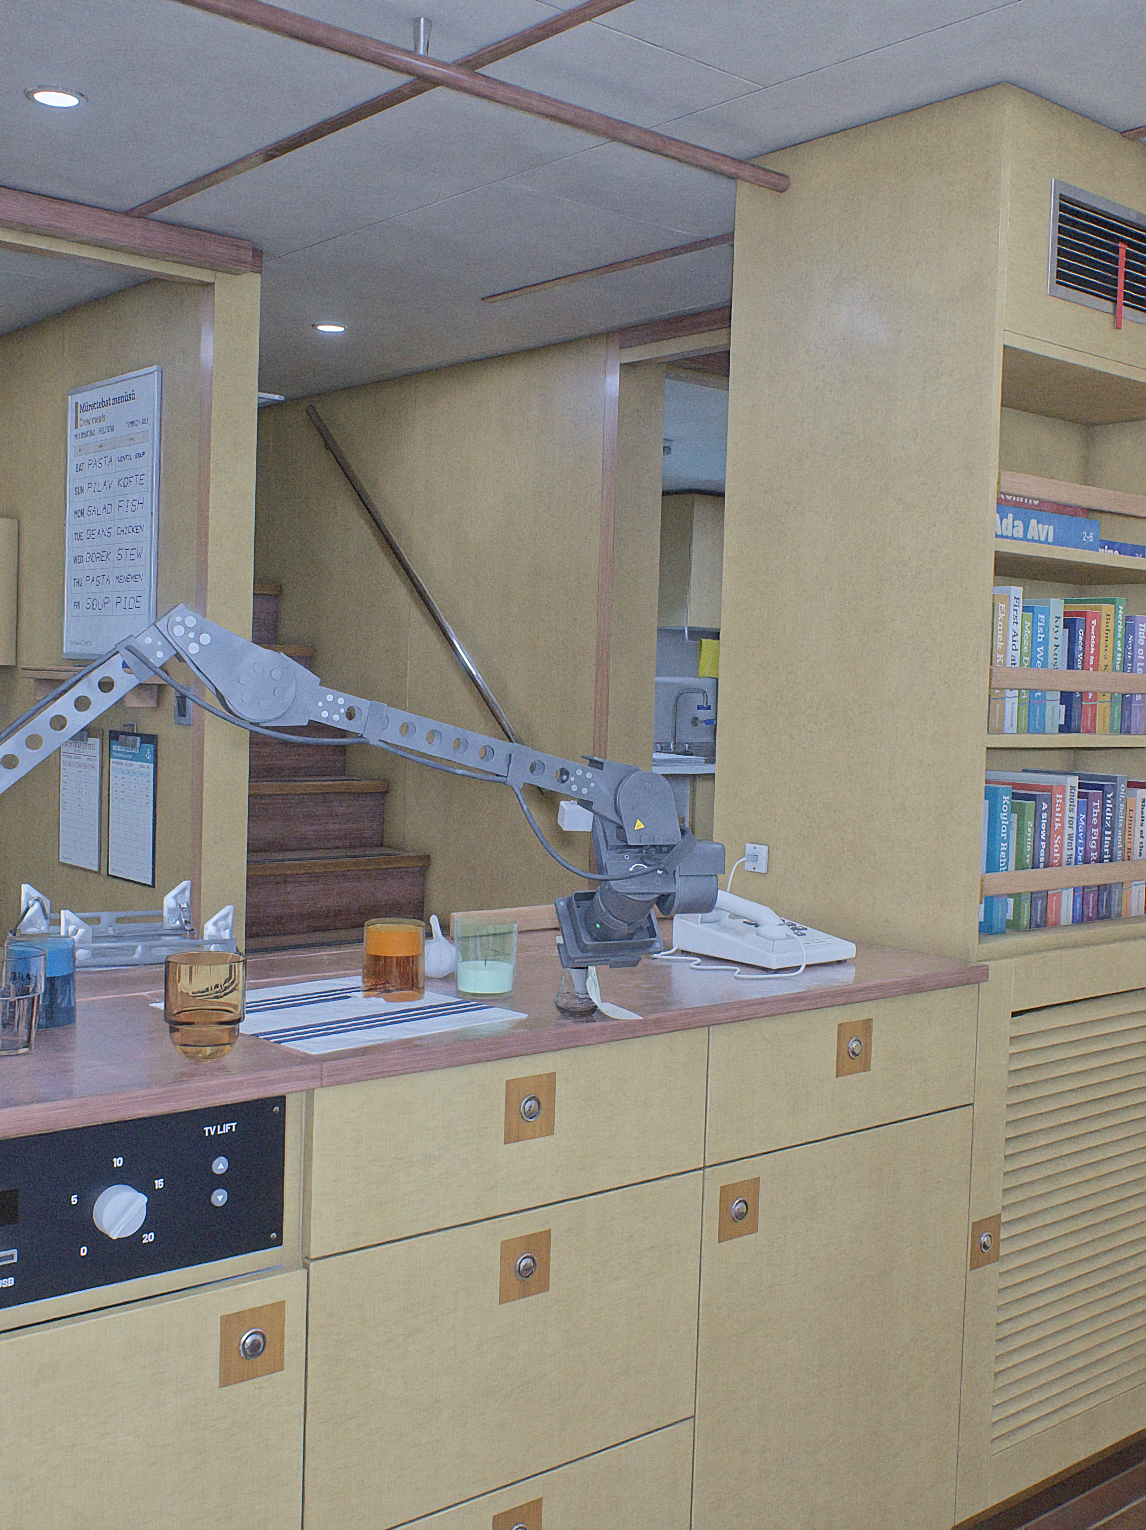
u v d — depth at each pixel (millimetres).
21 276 3472
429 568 4408
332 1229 1566
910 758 2311
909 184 2308
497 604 4180
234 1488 1511
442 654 4364
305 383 4658
